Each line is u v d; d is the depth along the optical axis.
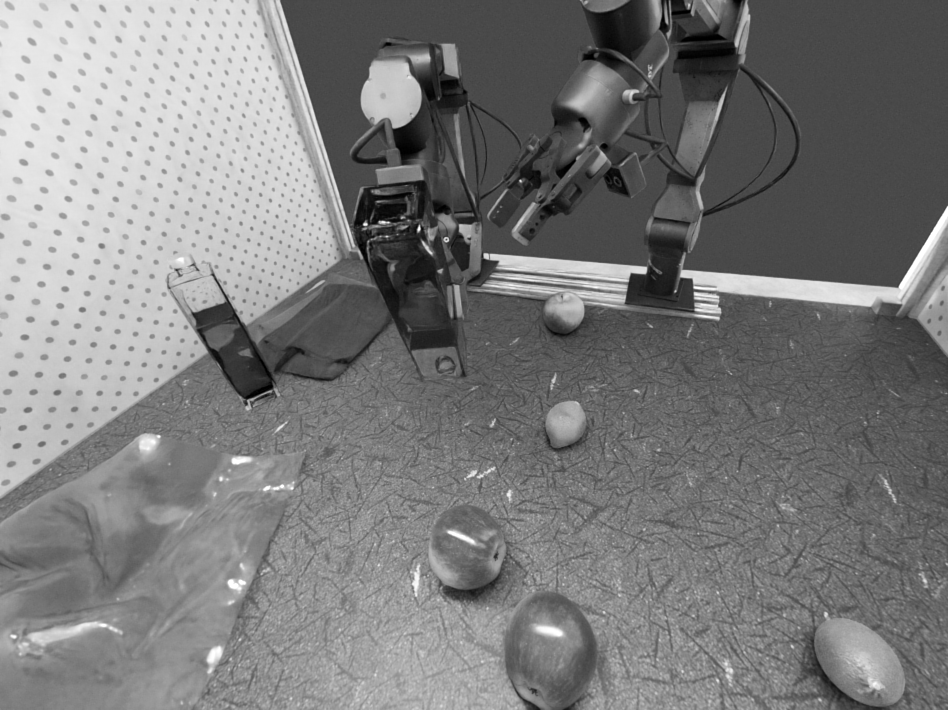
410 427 0.603
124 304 0.659
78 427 0.626
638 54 0.356
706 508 0.467
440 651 0.376
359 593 0.422
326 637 0.393
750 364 0.654
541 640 0.317
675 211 0.705
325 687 0.361
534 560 0.435
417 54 0.420
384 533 0.473
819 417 0.558
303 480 0.542
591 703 0.339
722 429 0.555
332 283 0.915
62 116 0.558
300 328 0.802
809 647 0.357
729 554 0.425
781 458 0.512
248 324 0.878
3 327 0.535
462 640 0.382
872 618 0.371
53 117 0.550
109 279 0.635
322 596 0.423
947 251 0.648
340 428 0.612
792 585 0.397
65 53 0.551
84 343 0.618
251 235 0.853
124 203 0.638
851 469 0.492
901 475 0.481
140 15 0.622
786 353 0.669
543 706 0.314
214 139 0.753
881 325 0.708
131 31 0.615
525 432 0.578
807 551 0.421
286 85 0.875
